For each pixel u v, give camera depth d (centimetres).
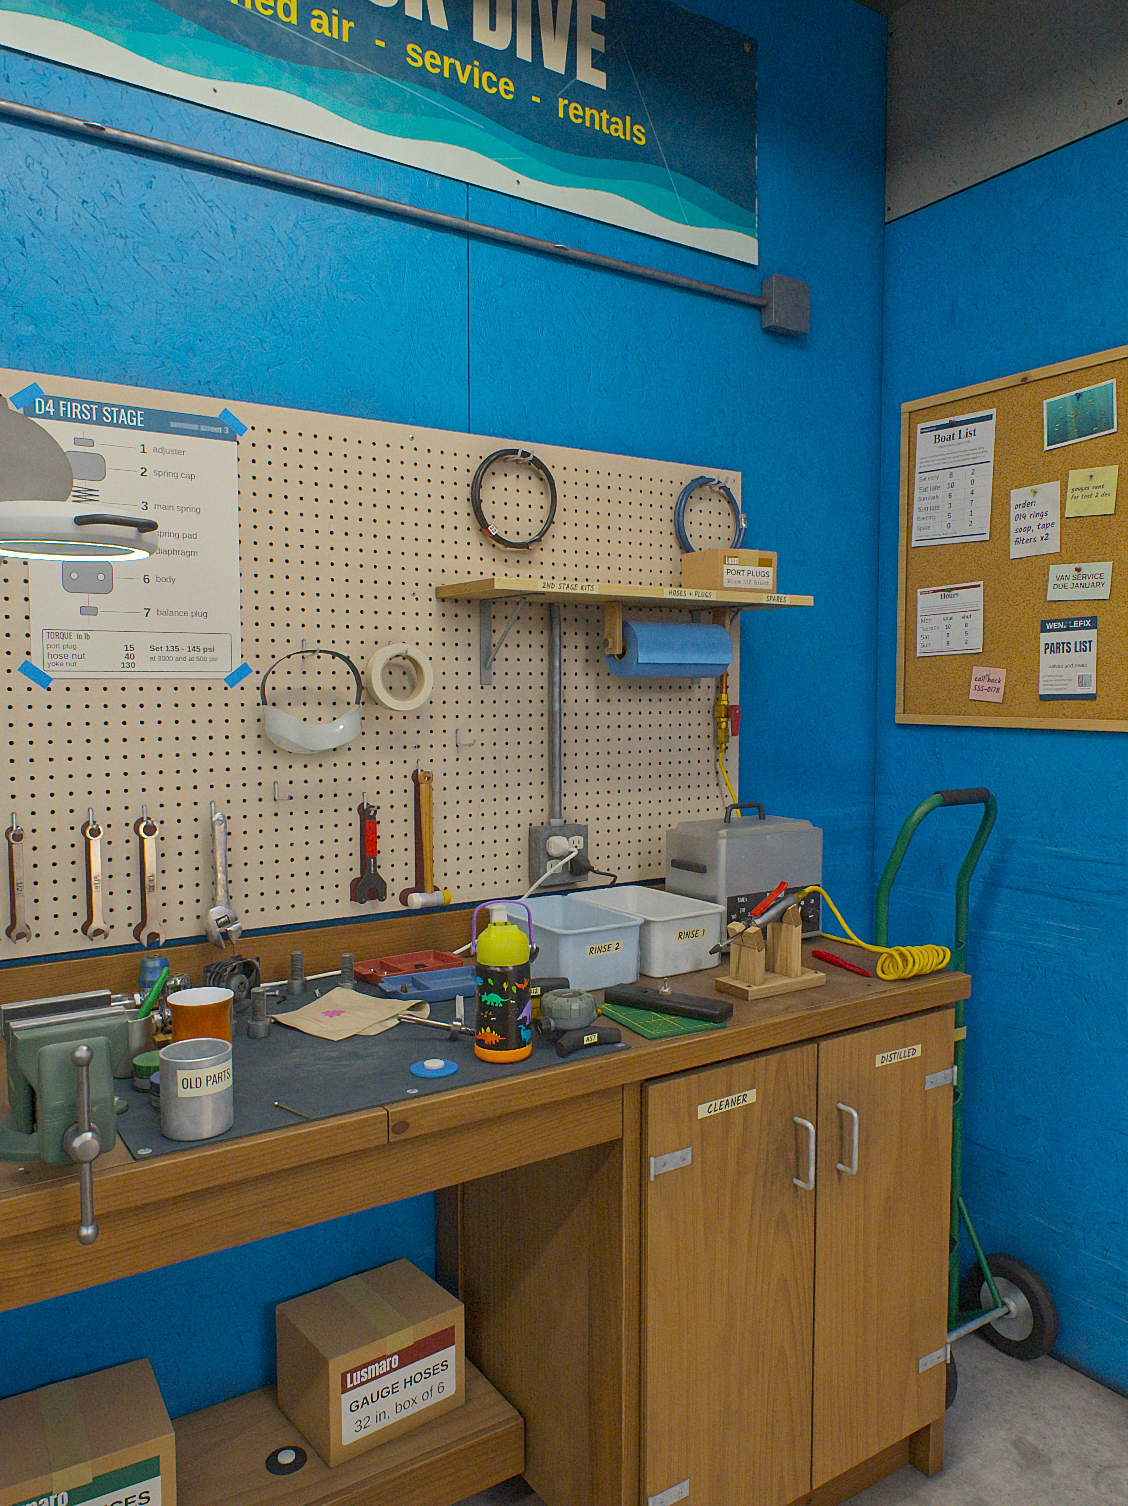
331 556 181.0
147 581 165.1
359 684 180.7
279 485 175.6
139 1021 136.9
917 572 247.3
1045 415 219.7
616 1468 155.4
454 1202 194.3
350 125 180.9
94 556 124.2
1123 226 206.3
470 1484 171.3
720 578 206.7
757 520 236.0
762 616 238.3
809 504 244.3
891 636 255.1
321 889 183.2
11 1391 163.4
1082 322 213.7
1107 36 207.4
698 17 219.6
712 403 227.3
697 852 200.9
